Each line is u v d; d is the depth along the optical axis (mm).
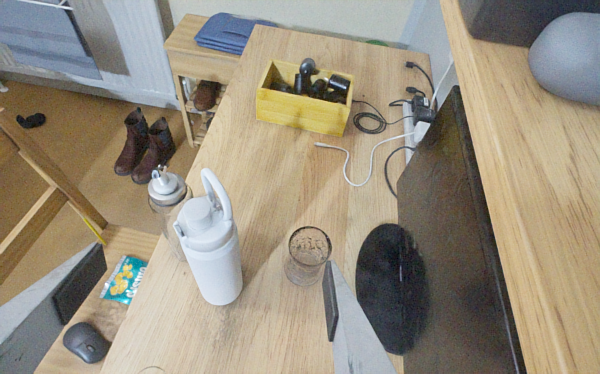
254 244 634
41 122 1713
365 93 941
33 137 1678
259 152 773
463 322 358
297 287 593
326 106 760
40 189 1505
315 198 711
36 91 1873
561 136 188
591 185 168
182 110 1525
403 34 1360
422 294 474
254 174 734
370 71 1007
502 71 223
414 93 946
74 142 1683
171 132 1785
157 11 1363
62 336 769
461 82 238
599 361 117
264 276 599
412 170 614
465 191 405
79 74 1437
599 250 145
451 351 371
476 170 400
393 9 1289
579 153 181
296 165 760
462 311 364
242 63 970
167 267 592
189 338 528
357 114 879
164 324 536
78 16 1414
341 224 678
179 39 1280
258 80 931
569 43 188
